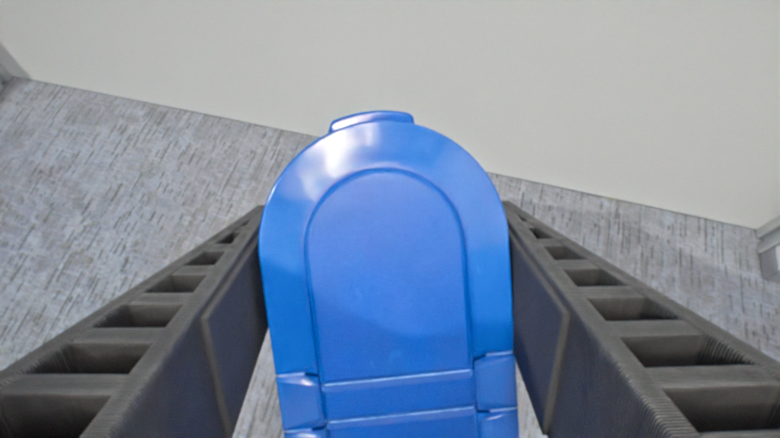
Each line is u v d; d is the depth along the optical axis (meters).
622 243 0.329
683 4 0.204
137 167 0.352
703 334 0.055
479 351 0.086
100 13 0.297
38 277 0.313
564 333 0.063
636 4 0.209
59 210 0.335
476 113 0.299
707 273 0.320
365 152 0.081
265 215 0.082
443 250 0.081
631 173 0.314
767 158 0.271
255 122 0.367
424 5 0.237
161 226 0.331
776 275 0.308
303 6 0.256
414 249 0.081
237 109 0.357
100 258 0.320
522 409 0.281
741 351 0.051
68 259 0.319
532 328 0.074
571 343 0.061
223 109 0.362
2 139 0.362
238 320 0.075
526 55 0.250
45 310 0.303
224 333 0.069
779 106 0.237
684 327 0.056
